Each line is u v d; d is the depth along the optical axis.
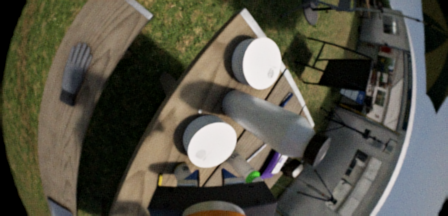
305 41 1.598
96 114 0.677
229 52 0.304
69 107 0.295
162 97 0.932
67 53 0.239
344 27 2.372
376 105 6.200
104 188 0.795
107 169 0.796
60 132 0.275
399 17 2.031
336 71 1.479
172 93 0.270
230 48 0.302
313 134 0.179
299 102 0.538
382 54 4.692
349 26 2.575
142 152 0.263
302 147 0.178
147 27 0.717
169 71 0.902
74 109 0.312
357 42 3.413
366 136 1.859
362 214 1.478
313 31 1.640
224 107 0.326
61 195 0.252
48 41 0.270
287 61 1.524
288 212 2.631
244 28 0.303
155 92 0.893
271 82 0.341
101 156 0.751
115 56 0.370
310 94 2.085
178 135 0.301
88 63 0.307
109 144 0.779
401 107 1.775
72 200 0.306
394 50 3.739
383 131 2.011
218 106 0.335
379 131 2.094
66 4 0.269
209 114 0.329
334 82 1.434
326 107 2.713
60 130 0.274
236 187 0.152
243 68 0.283
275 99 0.444
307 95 2.033
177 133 0.298
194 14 0.850
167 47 0.839
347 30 2.539
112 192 0.849
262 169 0.555
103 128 0.729
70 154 0.316
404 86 1.805
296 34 1.476
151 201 0.113
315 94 2.199
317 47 1.828
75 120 0.322
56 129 0.259
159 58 0.835
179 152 0.316
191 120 0.308
